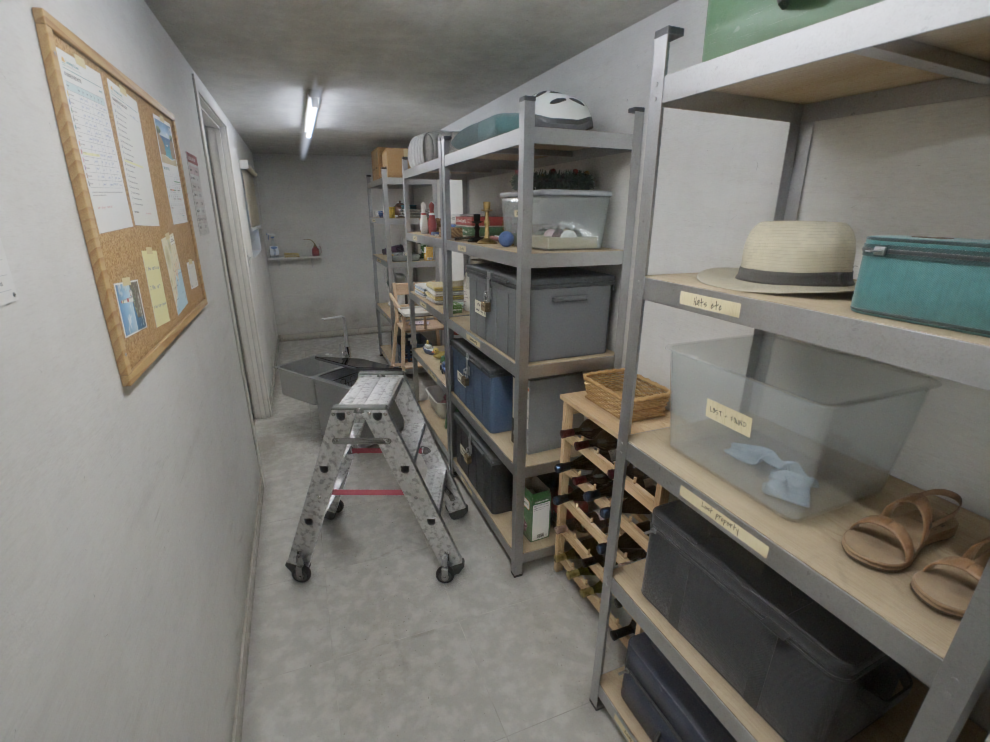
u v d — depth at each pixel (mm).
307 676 1548
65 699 570
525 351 1665
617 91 1665
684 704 1135
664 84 885
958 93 800
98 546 714
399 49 1798
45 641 549
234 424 2022
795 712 832
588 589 1735
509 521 2170
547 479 2266
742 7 753
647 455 1073
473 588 1926
